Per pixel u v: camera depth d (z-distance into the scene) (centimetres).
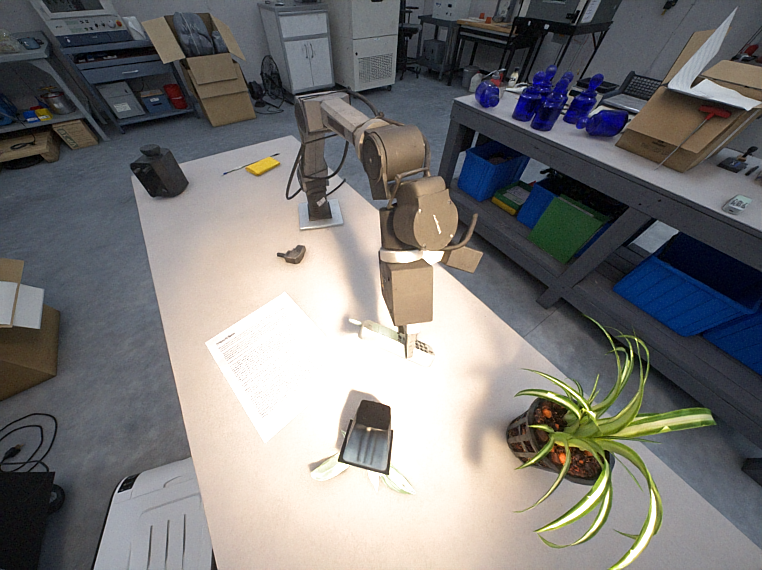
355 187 251.2
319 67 374.1
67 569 93.8
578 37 331.9
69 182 252.5
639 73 303.9
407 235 26.8
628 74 299.4
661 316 126.0
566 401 31.3
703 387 113.0
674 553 36.7
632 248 160.7
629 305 134.2
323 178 60.9
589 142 119.6
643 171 103.8
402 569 35.6
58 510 103.9
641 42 291.8
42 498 92.0
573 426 33.8
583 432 32.1
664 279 118.2
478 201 189.7
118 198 236.6
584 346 150.9
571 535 37.9
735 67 106.7
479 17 393.8
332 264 70.6
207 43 272.1
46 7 234.6
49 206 228.4
